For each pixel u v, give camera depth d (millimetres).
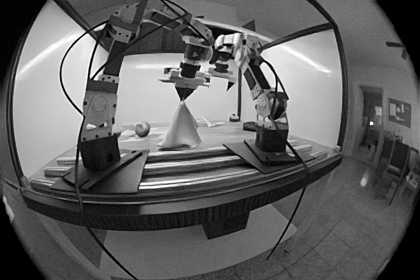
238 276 551
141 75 1026
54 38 137
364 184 1144
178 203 214
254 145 423
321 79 517
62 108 345
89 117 194
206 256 555
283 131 344
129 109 1069
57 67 241
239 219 700
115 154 263
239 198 231
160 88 1115
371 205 683
